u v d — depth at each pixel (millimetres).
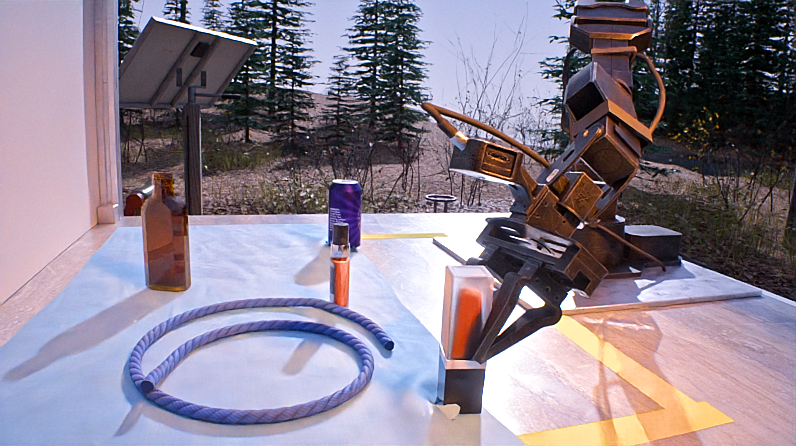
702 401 480
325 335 600
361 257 930
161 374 455
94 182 1066
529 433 427
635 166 459
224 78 3408
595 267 394
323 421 431
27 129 708
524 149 476
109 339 550
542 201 442
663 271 897
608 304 720
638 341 620
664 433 428
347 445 400
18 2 652
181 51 2805
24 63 687
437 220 1291
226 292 720
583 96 501
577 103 508
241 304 658
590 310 709
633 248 858
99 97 1065
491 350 432
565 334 635
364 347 548
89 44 1005
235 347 555
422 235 1123
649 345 609
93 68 1041
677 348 602
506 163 420
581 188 457
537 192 443
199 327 599
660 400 483
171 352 532
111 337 555
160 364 505
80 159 968
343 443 402
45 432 378
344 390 460
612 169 467
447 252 995
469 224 1262
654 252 932
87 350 520
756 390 501
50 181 806
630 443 414
